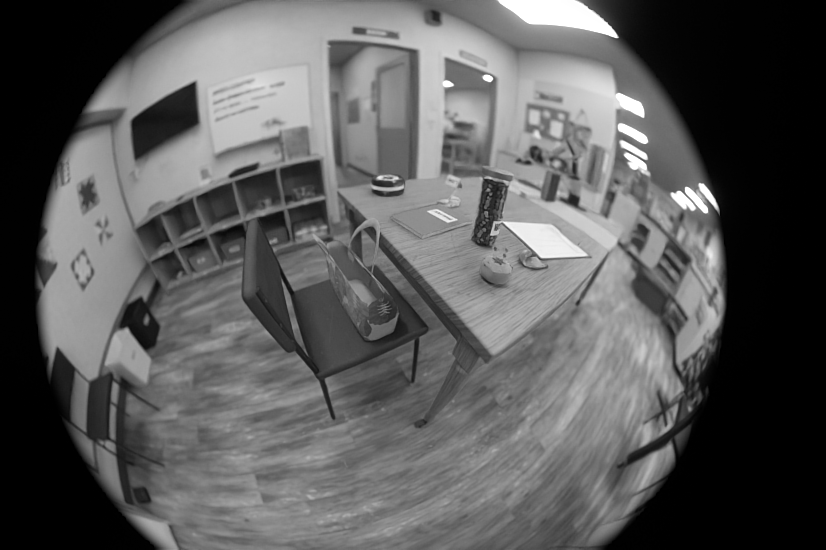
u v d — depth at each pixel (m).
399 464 0.702
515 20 0.623
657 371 0.600
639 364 0.753
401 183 0.788
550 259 0.482
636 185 2.101
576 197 0.943
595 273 1.109
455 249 0.509
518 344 1.128
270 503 0.503
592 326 1.145
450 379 0.489
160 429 0.593
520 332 0.317
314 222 2.037
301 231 1.908
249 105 1.196
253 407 0.865
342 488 0.613
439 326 1.270
